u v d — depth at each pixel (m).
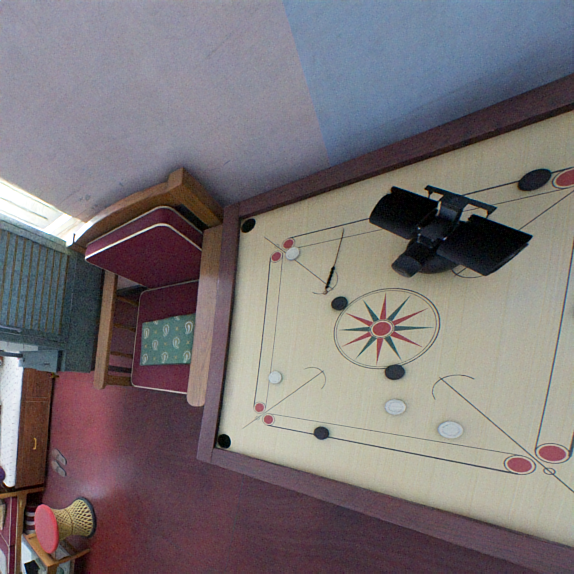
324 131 0.536
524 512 0.354
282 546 1.125
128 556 1.871
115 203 0.822
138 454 1.836
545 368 0.344
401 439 0.469
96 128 0.610
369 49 0.383
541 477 0.344
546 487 0.340
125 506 1.914
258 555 1.202
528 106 0.341
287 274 0.634
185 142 0.622
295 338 0.620
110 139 0.639
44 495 2.882
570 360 0.327
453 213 0.335
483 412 0.390
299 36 0.383
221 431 0.765
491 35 0.338
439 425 0.427
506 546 0.355
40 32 0.420
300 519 1.079
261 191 0.753
